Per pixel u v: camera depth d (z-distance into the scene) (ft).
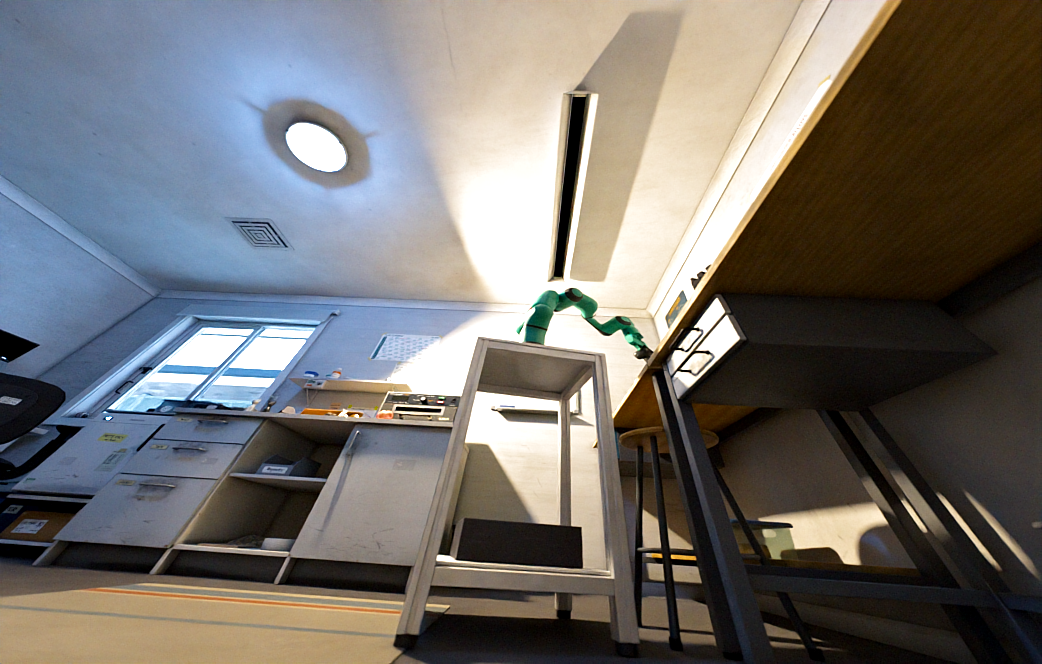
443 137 6.275
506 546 2.589
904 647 2.916
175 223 8.468
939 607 2.728
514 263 8.951
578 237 8.082
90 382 8.395
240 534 5.306
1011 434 2.393
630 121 5.853
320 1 4.773
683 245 8.044
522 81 5.447
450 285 9.872
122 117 6.315
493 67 5.310
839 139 1.727
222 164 7.011
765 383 2.842
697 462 2.875
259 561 4.317
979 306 2.493
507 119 5.944
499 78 5.431
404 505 4.636
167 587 3.287
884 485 3.039
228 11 4.925
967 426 2.640
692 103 5.567
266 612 2.569
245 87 5.761
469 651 2.017
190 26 5.100
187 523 4.495
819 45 4.468
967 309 2.528
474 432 7.430
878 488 3.020
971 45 1.393
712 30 4.786
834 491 3.744
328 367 8.790
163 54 5.426
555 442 7.264
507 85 5.506
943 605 2.486
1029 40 1.370
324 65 5.422
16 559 4.587
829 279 2.565
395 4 4.753
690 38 4.874
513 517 6.169
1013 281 2.272
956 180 1.869
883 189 1.938
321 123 6.192
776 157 5.156
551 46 5.046
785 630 3.373
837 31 4.191
